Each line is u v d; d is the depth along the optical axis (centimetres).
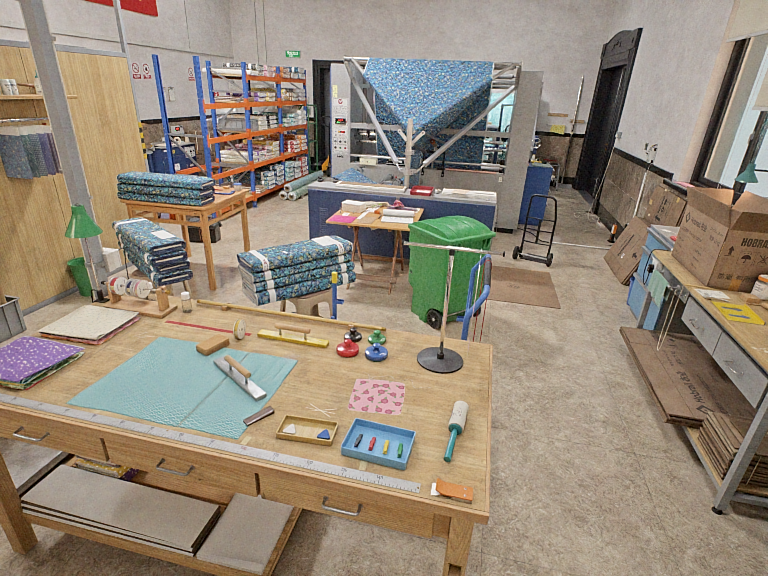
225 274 443.8
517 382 298.1
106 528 164.9
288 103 750.1
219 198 404.5
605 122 834.7
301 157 838.6
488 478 120.7
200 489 186.6
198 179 372.7
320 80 984.5
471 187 602.5
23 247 342.6
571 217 715.0
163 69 802.3
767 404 183.2
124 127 421.3
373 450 127.9
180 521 164.9
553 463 233.6
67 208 374.6
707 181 418.3
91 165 391.7
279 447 127.8
